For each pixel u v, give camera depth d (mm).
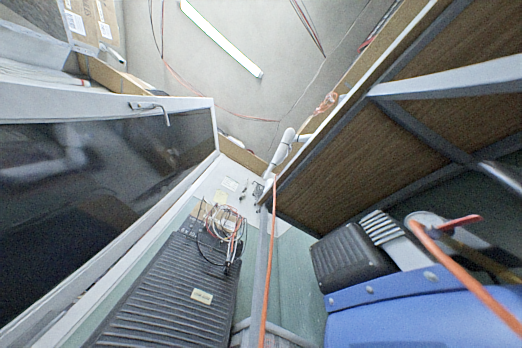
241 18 1798
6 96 501
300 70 1972
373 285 393
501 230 540
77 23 1385
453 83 314
